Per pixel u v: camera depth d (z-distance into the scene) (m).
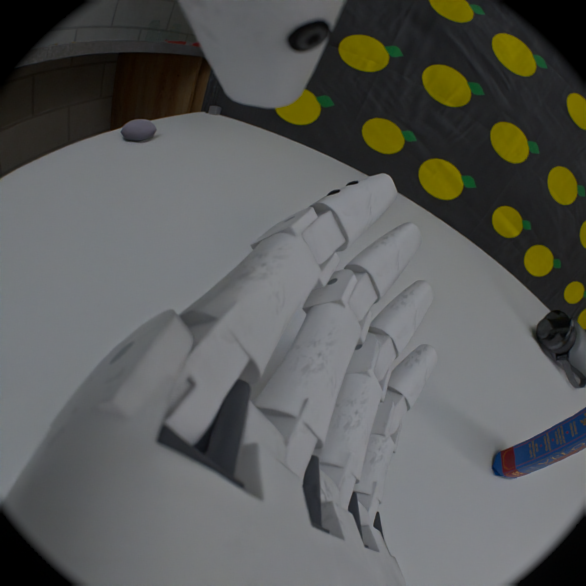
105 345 0.111
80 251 0.138
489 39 0.203
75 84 0.650
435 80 0.299
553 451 0.092
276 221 0.234
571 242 0.348
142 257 0.155
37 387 0.080
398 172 0.434
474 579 0.070
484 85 0.267
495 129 0.308
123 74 0.809
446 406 0.159
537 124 0.260
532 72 0.202
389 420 0.069
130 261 0.149
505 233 0.417
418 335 0.199
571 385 0.271
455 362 0.194
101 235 0.153
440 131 0.356
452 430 0.147
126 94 0.886
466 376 0.187
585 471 0.150
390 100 0.353
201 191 0.229
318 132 0.434
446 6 0.192
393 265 0.073
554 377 0.257
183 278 0.157
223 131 0.378
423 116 0.351
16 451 0.057
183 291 0.150
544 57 0.167
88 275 0.130
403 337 0.076
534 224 0.375
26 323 0.094
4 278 0.100
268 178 0.294
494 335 0.250
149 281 0.146
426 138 0.374
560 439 0.091
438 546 0.088
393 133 0.391
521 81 0.226
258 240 0.054
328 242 0.059
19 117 0.487
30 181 0.159
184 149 0.286
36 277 0.113
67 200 0.162
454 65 0.267
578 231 0.326
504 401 0.184
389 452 0.065
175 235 0.179
